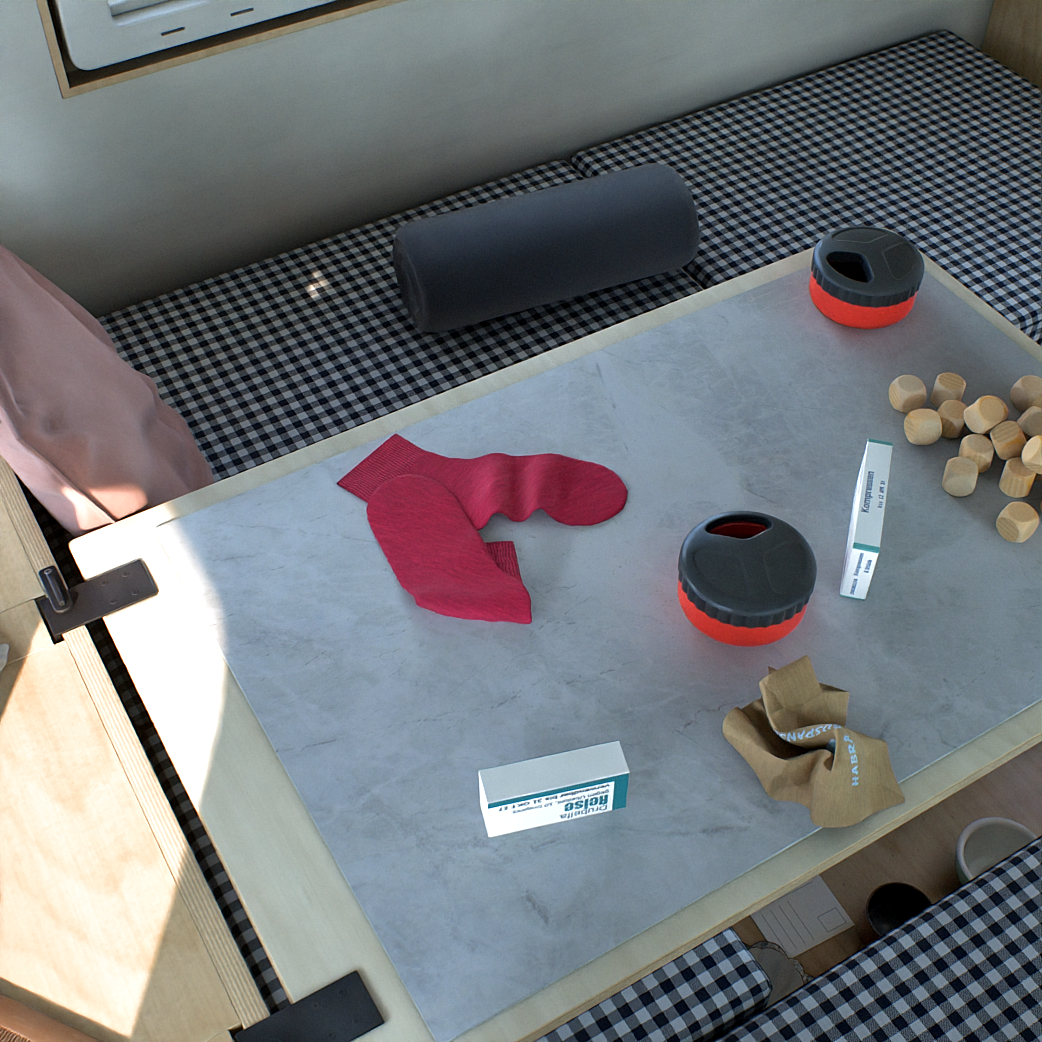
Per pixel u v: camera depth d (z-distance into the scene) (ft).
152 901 2.966
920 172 6.162
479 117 5.929
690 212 5.389
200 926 2.928
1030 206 5.966
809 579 3.325
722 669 3.363
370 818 3.093
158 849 3.050
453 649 3.408
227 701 3.317
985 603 3.495
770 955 5.086
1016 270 5.667
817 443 3.883
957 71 6.724
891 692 3.314
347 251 5.768
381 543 3.633
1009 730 3.251
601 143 6.399
